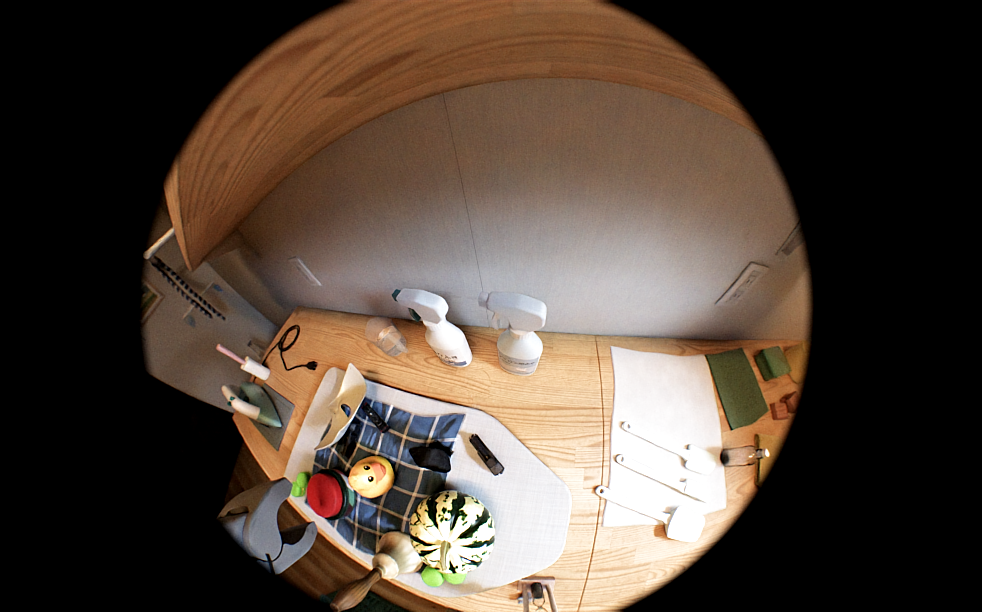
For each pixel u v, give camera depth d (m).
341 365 0.440
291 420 0.338
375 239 0.302
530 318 0.224
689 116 0.066
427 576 0.110
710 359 0.259
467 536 0.128
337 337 0.510
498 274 0.315
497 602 0.091
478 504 0.168
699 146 0.082
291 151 0.105
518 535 0.159
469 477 0.231
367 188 0.222
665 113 0.078
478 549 0.118
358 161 0.189
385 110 0.125
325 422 0.307
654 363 0.308
